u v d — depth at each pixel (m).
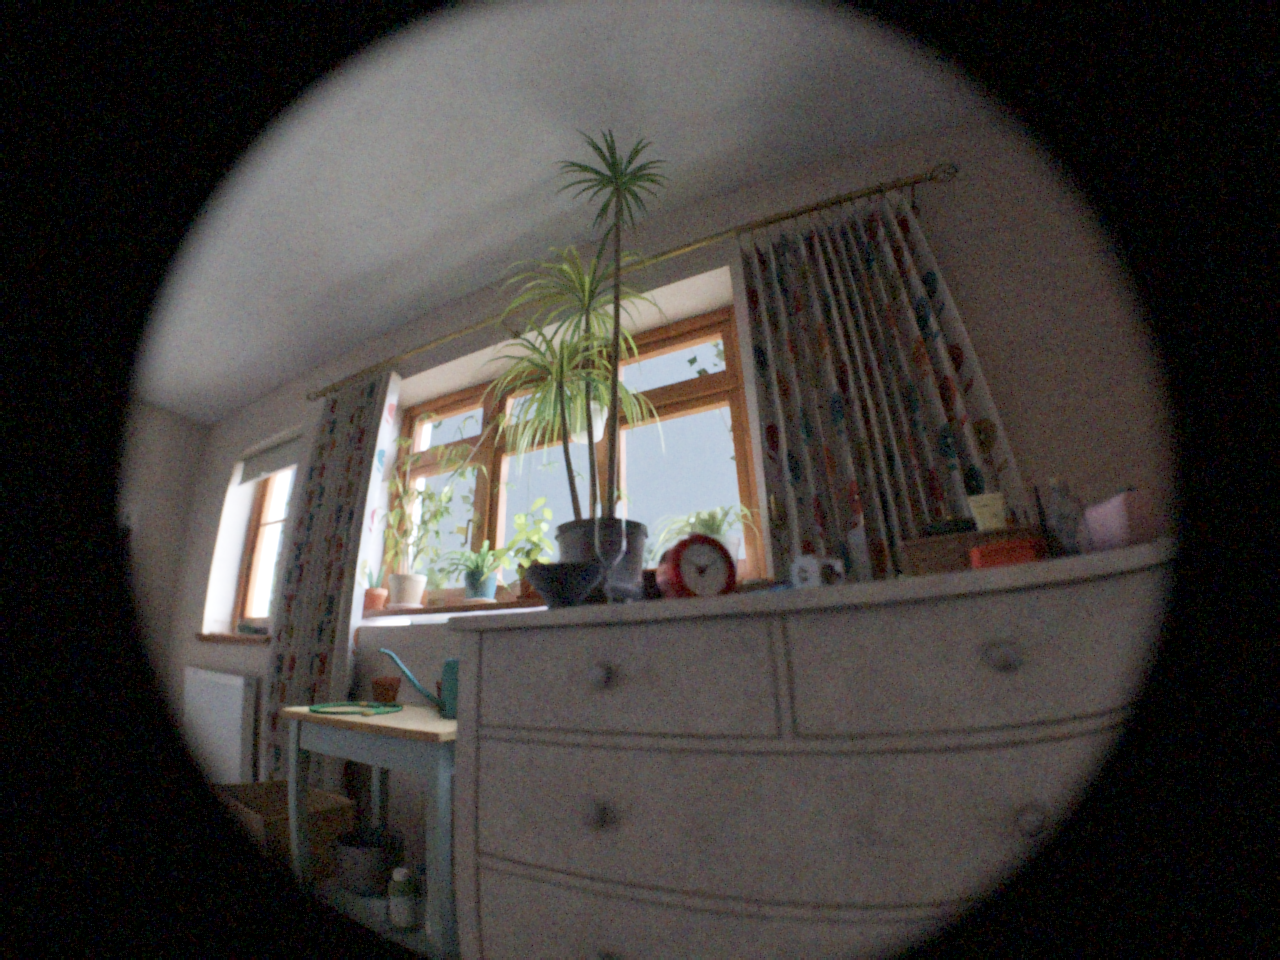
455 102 1.204
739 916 0.489
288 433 2.321
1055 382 0.992
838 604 0.538
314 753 1.437
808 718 0.529
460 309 1.970
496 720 0.692
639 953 0.514
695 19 1.026
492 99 1.210
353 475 1.793
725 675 0.580
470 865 0.636
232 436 2.658
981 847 0.417
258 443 2.476
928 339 1.083
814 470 1.087
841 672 0.529
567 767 0.626
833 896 0.459
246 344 2.145
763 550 1.349
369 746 0.950
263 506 2.586
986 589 0.480
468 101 1.206
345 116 1.179
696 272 1.505
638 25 1.040
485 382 2.042
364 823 1.420
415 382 2.016
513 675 0.702
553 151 1.390
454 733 0.885
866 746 0.495
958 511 0.947
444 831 0.828
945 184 1.239
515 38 1.047
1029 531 0.622
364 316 2.061
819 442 1.130
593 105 1.255
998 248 1.128
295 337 2.146
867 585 0.531
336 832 1.205
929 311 1.060
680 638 0.617
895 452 1.015
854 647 0.531
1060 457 0.949
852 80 1.173
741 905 0.491
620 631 0.653
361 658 1.627
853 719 0.509
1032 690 0.445
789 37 1.065
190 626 2.302
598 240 1.742
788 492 1.084
